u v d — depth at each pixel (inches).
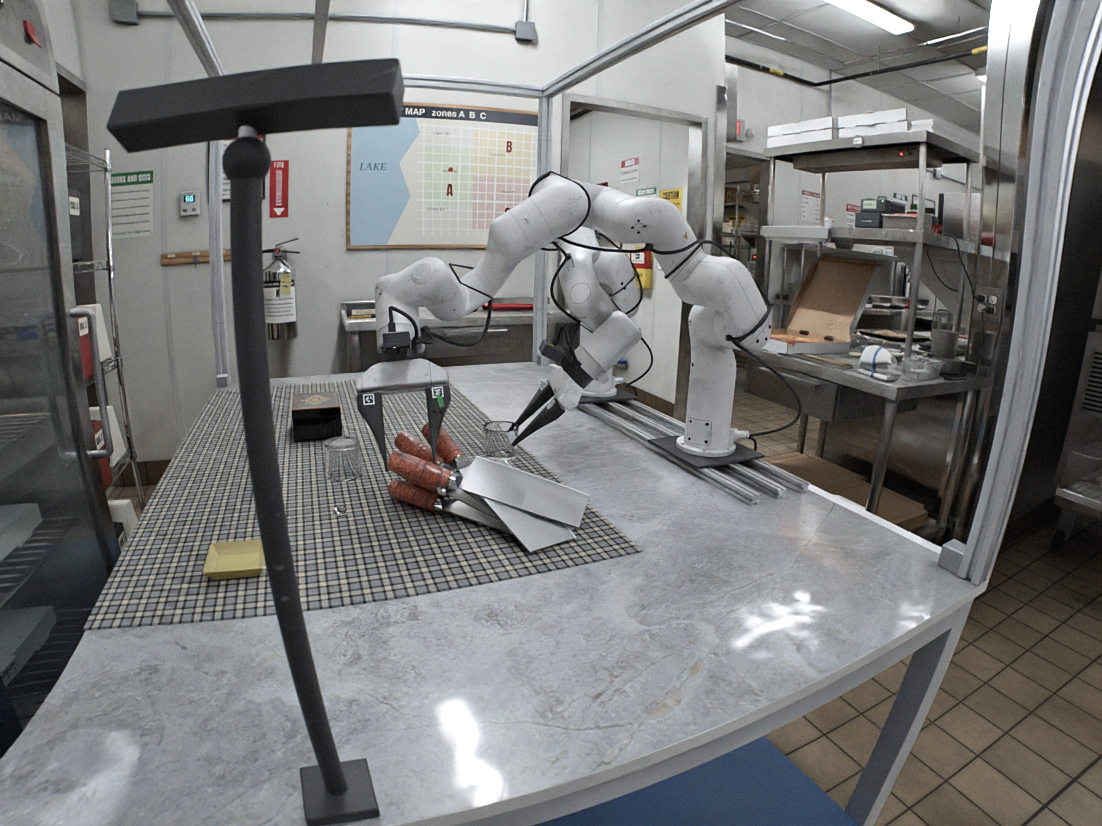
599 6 120.38
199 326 106.34
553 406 43.51
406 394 66.46
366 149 110.41
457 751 18.00
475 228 123.67
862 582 28.66
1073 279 80.05
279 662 21.55
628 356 190.43
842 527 35.28
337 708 19.45
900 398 64.41
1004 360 73.84
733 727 19.81
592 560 31.54
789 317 99.84
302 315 114.52
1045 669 57.39
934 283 82.86
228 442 47.82
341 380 72.90
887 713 54.55
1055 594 73.02
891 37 143.32
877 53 158.35
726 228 268.60
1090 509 64.23
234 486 38.72
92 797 13.62
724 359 44.53
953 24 126.59
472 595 27.87
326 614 25.34
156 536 30.36
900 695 30.88
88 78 84.41
